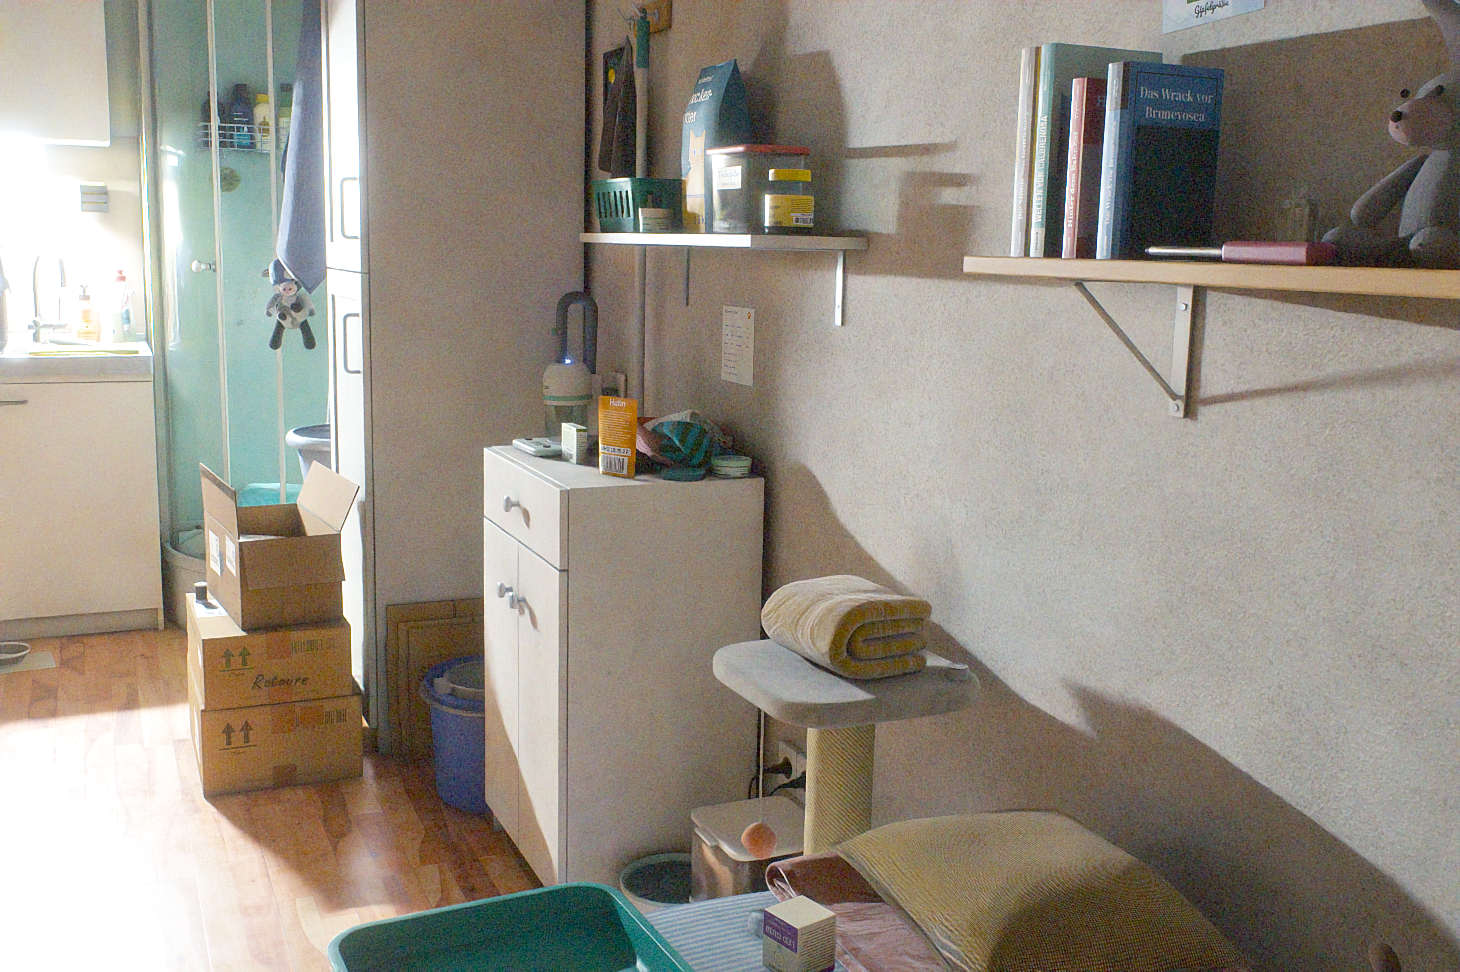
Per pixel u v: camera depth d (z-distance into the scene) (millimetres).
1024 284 1796
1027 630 1824
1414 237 1070
